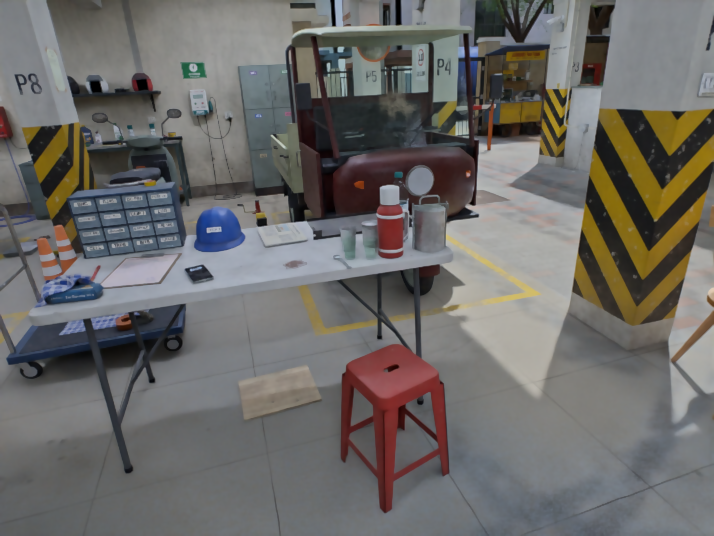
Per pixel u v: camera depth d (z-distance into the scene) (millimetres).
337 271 1611
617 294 2323
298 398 2067
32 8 3196
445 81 4116
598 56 12099
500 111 11003
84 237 1868
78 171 3626
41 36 3283
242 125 6201
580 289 2583
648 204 2068
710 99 1884
